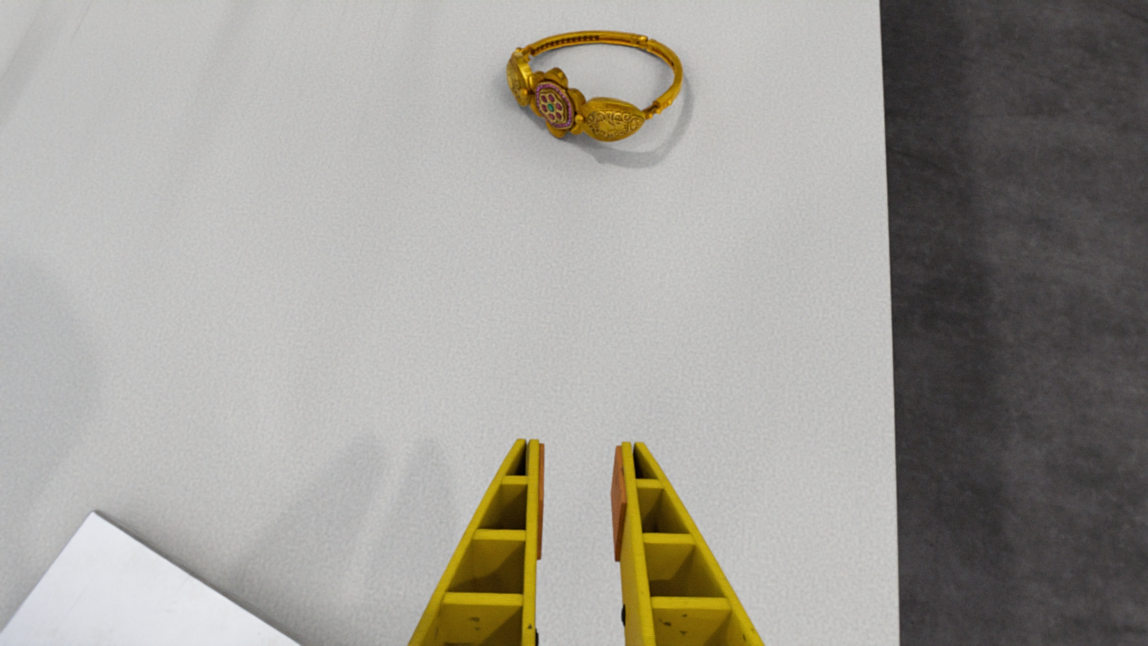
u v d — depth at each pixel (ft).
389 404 0.964
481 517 0.462
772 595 0.850
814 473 0.905
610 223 1.062
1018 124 4.574
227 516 0.913
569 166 1.105
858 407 0.936
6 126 1.186
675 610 0.416
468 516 0.902
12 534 0.914
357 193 1.101
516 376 0.973
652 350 0.980
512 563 0.461
